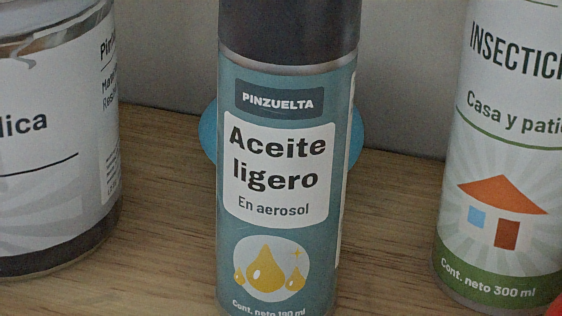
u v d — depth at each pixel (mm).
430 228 503
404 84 542
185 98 585
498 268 439
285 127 382
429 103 544
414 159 554
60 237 454
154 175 533
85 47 422
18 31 396
